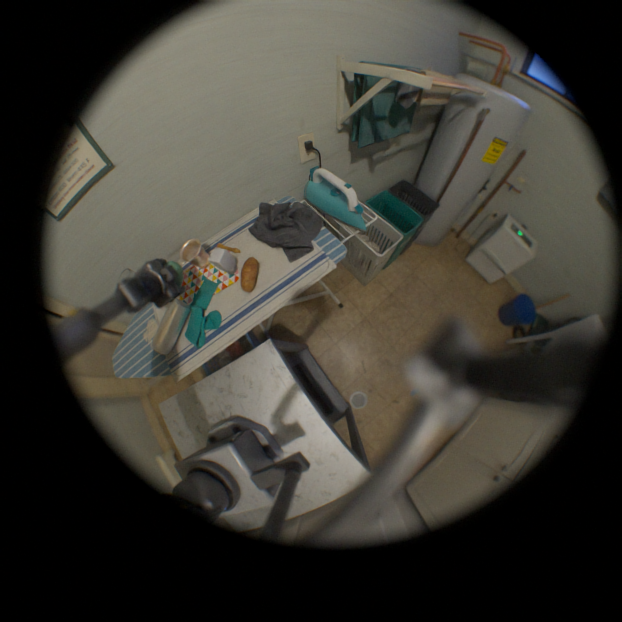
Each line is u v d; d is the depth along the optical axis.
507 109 0.481
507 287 1.373
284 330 1.269
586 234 0.569
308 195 0.655
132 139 0.223
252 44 0.237
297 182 0.703
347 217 0.599
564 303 0.882
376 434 0.892
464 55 0.562
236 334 0.426
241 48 0.232
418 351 0.100
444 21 0.334
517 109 0.454
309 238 0.548
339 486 0.281
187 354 0.390
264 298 0.478
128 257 0.383
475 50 0.535
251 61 0.273
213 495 0.126
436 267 1.506
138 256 0.412
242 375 0.446
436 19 0.322
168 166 0.335
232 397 0.411
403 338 1.223
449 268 1.498
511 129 0.557
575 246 0.680
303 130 0.536
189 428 0.340
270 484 0.191
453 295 1.370
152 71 0.153
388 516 0.332
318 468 0.314
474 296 1.353
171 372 0.357
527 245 0.917
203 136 0.350
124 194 0.283
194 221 0.506
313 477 0.298
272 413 0.396
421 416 0.081
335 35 0.305
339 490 0.274
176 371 0.361
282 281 0.503
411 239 1.326
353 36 0.326
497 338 1.149
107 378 0.608
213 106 0.309
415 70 0.381
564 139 0.459
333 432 0.373
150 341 0.396
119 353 0.357
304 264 0.529
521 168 0.840
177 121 0.276
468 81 0.522
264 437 0.329
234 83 0.296
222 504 0.122
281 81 0.360
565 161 0.526
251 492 0.174
